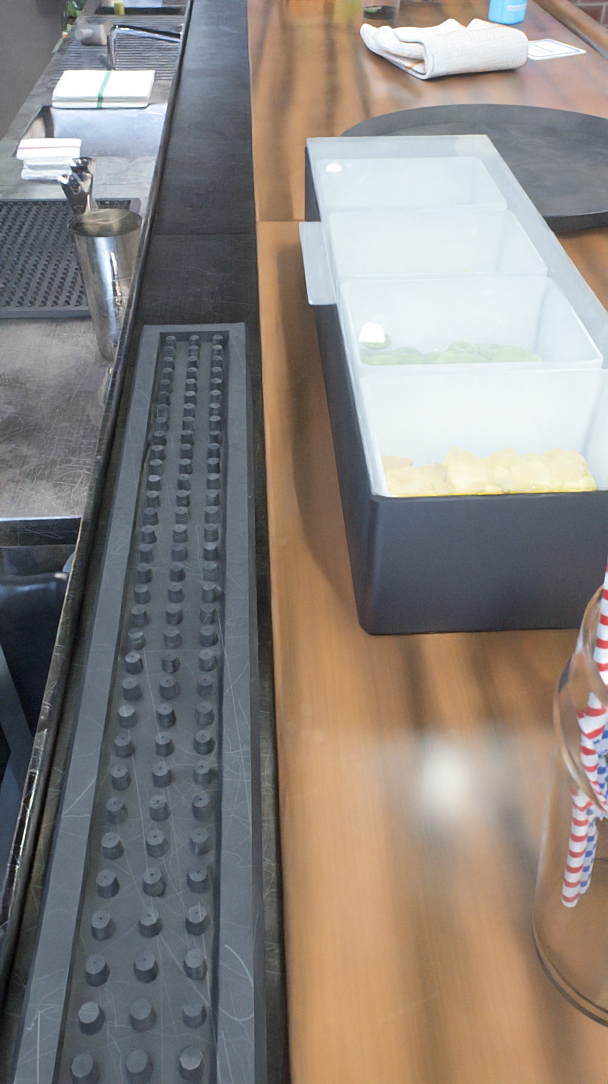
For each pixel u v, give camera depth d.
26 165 1.705
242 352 0.669
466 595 0.429
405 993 0.316
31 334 1.256
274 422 0.593
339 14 1.577
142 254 0.801
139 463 0.561
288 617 0.455
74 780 0.384
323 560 0.489
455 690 0.419
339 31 1.477
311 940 0.330
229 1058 0.302
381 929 0.333
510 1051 0.302
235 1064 0.300
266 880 0.360
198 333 0.695
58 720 0.420
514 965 0.323
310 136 1.059
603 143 1.025
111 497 0.550
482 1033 0.306
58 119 2.137
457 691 0.419
